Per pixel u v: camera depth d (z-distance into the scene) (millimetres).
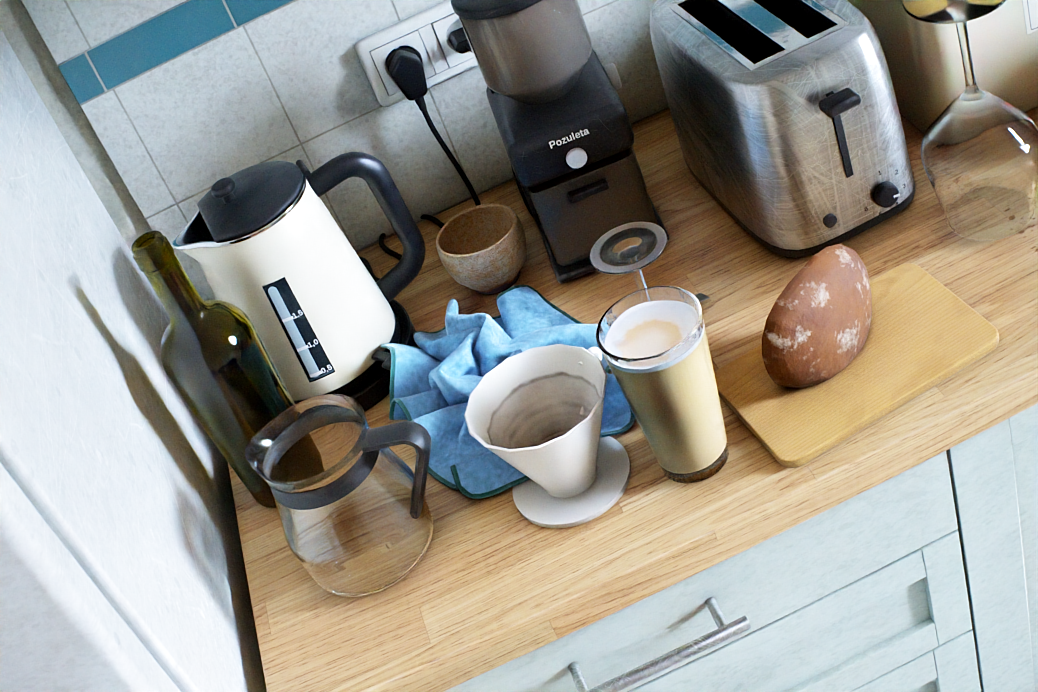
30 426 878
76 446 956
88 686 859
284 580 1177
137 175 1416
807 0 1238
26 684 844
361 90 1436
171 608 1008
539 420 1152
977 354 1091
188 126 1403
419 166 1505
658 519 1087
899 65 1324
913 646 1261
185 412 1338
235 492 1291
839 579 1173
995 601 1260
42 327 995
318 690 1069
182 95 1382
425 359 1288
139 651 893
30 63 1324
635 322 1057
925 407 1077
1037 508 1214
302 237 1235
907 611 1240
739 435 1126
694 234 1353
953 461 1131
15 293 965
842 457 1069
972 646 1290
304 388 1299
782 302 1088
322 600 1144
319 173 1267
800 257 1271
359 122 1456
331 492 1066
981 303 1143
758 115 1174
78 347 1068
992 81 1286
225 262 1229
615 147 1280
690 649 1103
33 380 924
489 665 1072
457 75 1457
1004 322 1117
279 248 1224
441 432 1229
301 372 1288
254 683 1139
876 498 1128
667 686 1187
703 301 1271
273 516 1246
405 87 1409
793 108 1167
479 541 1135
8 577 794
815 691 1254
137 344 1265
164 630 967
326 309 1267
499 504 1160
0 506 772
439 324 1383
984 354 1094
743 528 1066
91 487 949
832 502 1079
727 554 1077
